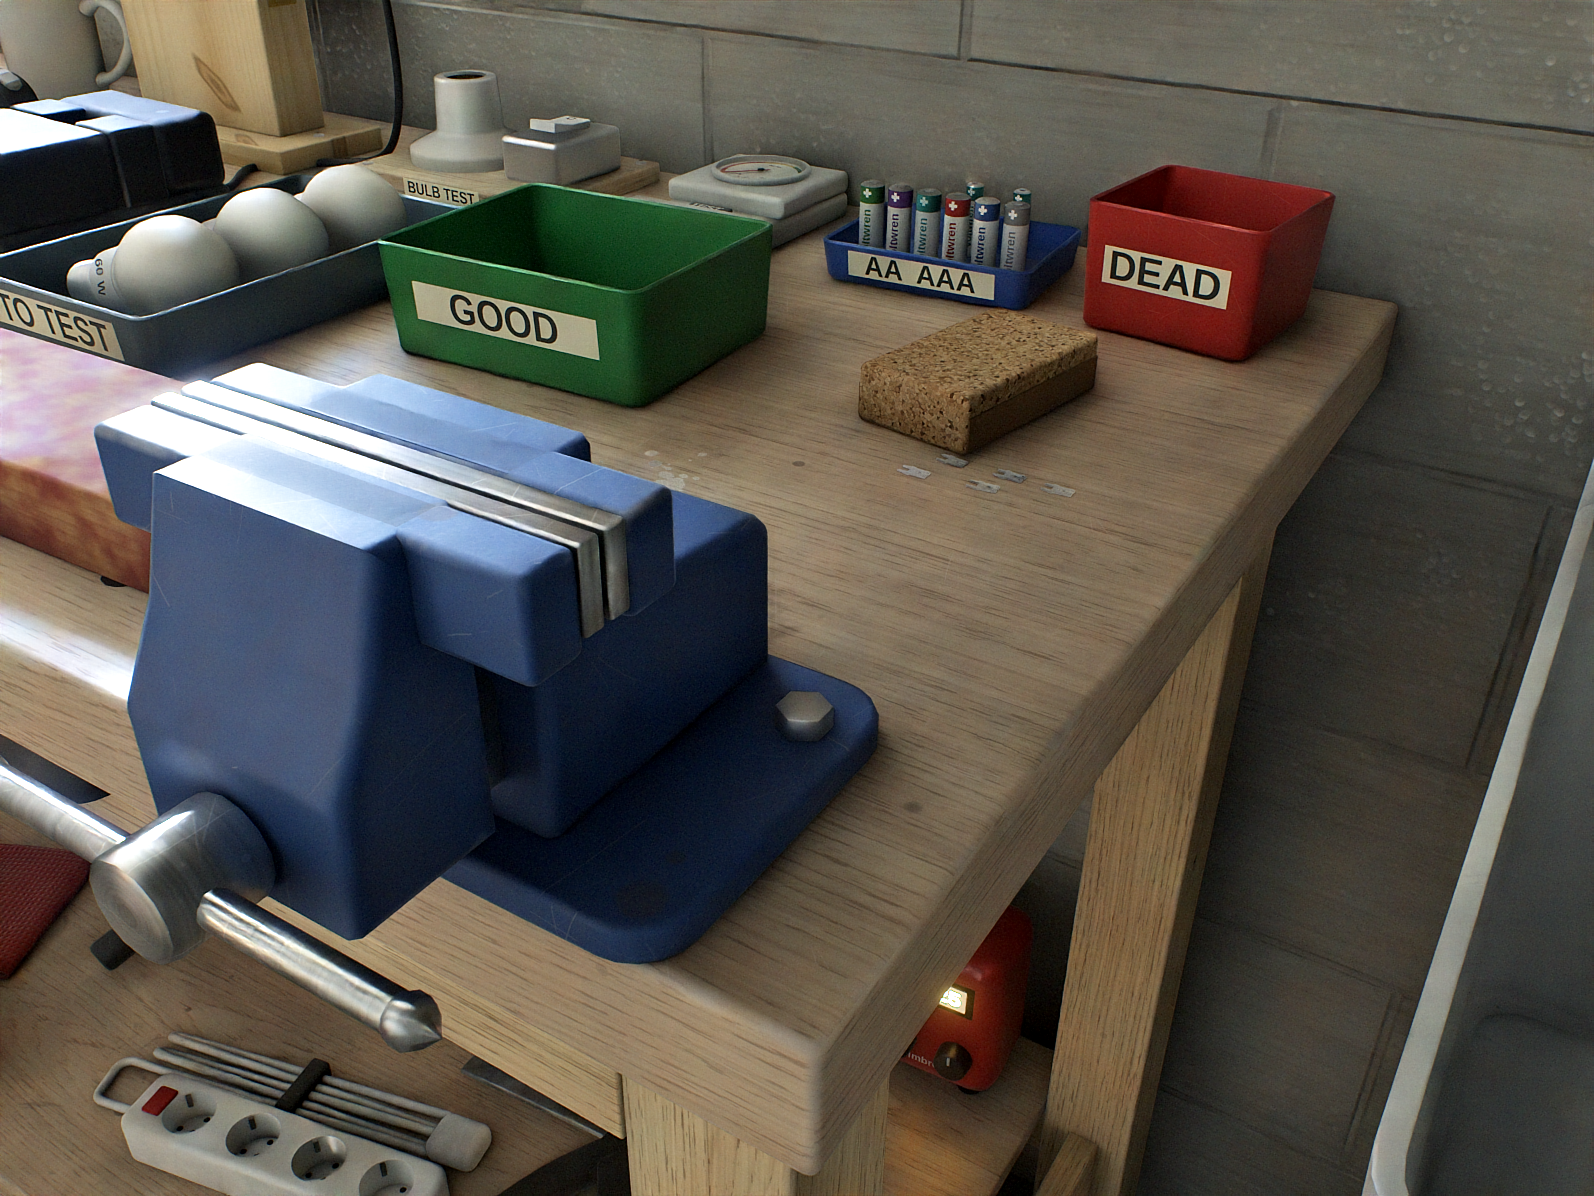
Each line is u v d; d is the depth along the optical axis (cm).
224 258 72.1
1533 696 54.1
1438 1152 72.7
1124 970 101.2
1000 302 78.8
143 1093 107.3
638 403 66.6
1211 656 86.0
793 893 38.7
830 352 73.5
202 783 33.3
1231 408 67.7
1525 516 82.9
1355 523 88.6
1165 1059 117.7
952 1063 107.5
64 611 50.9
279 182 88.6
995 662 48.6
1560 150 73.8
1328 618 92.4
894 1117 110.9
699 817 39.2
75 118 90.9
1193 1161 121.2
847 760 41.9
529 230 79.6
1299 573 92.1
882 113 93.7
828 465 61.9
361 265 77.3
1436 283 79.9
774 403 67.7
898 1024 38.6
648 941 35.8
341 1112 109.7
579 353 66.5
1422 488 85.4
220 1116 105.3
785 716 42.0
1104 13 83.2
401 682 31.1
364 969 29.4
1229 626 84.5
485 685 36.4
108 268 73.0
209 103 107.7
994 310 70.8
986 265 80.6
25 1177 105.5
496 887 37.4
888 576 53.6
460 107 97.9
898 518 57.7
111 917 31.8
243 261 75.1
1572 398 78.7
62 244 77.7
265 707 31.6
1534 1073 77.2
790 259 86.9
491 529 30.3
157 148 88.0
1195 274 71.5
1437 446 83.8
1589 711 73.0
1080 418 66.5
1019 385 64.0
